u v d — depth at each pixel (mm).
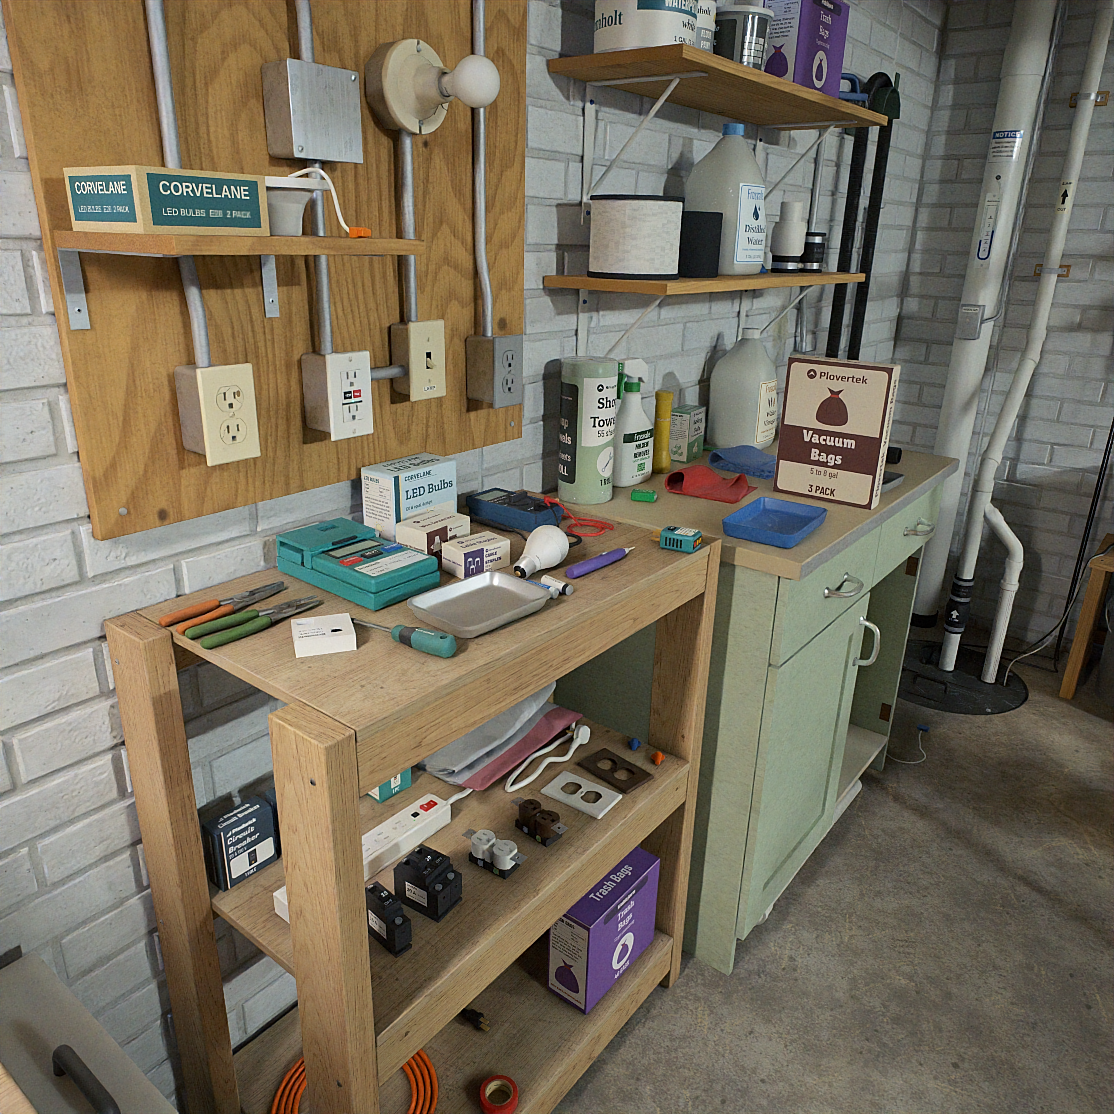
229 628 1021
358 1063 946
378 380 1270
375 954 1073
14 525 942
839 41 1781
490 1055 1379
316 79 1018
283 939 1091
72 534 995
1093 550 2959
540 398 1614
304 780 831
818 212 2394
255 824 1181
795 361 1649
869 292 2855
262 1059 1362
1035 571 3095
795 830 1794
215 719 1208
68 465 973
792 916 1856
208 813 1237
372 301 1228
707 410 2160
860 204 2618
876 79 2313
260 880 1189
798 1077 1499
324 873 855
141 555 1065
